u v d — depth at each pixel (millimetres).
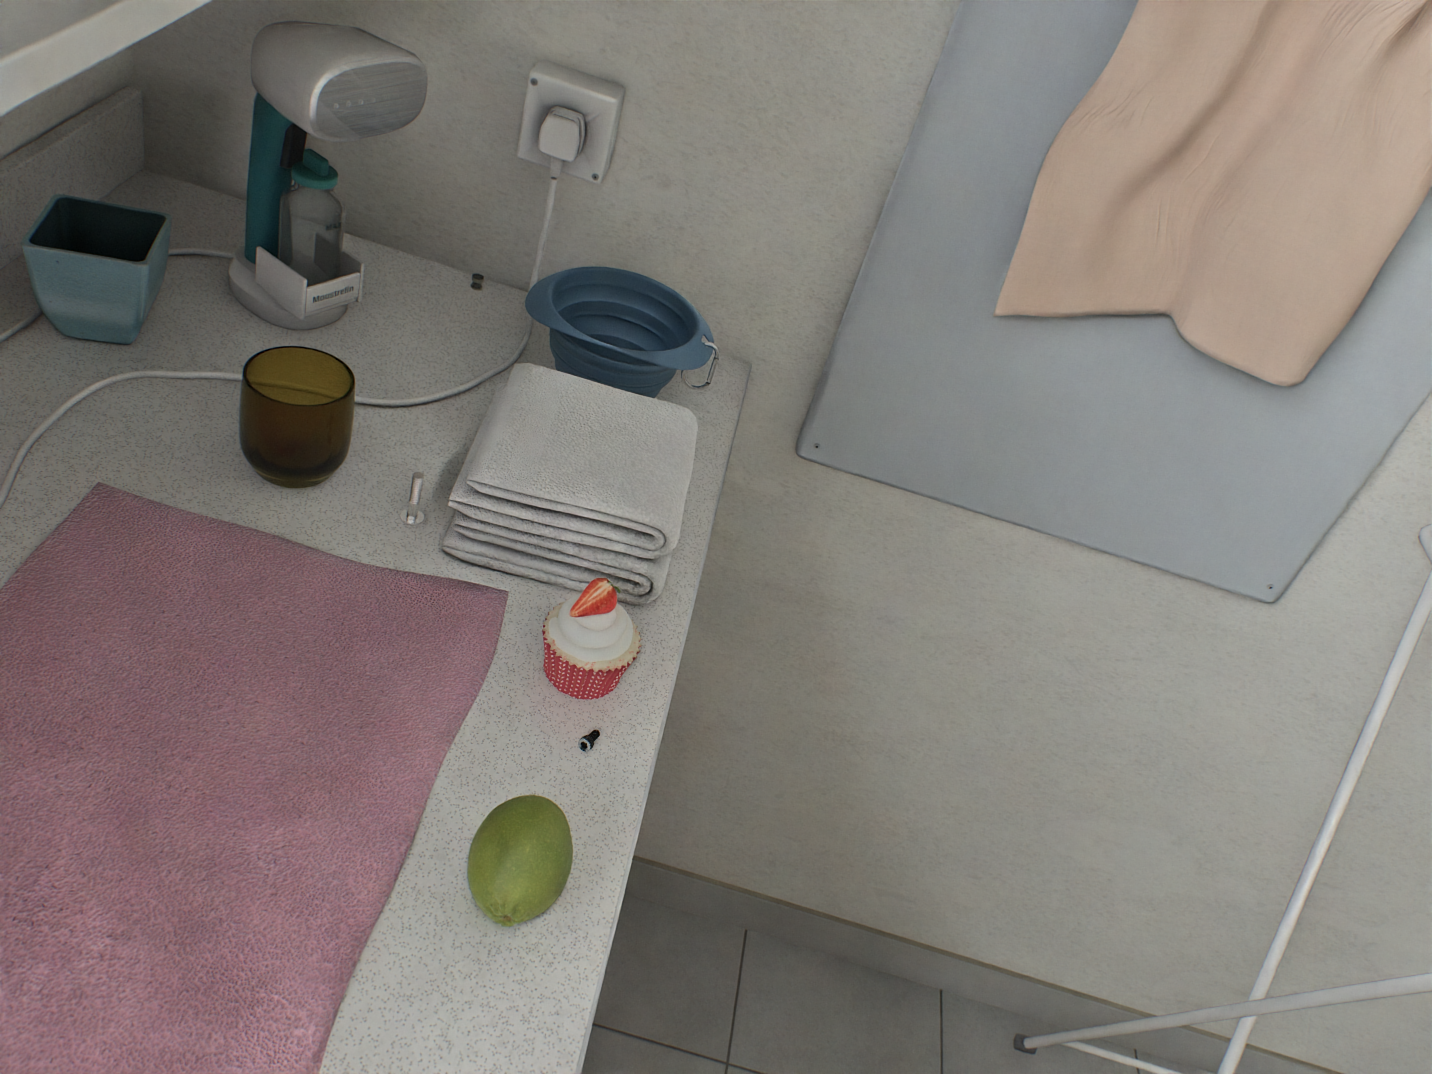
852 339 1220
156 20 610
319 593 862
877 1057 1726
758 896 1778
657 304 1175
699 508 1059
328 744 770
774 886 1770
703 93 1135
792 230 1198
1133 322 1169
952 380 1230
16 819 682
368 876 708
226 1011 632
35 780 702
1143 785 1554
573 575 927
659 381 1109
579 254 1245
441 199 1232
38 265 951
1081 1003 1806
